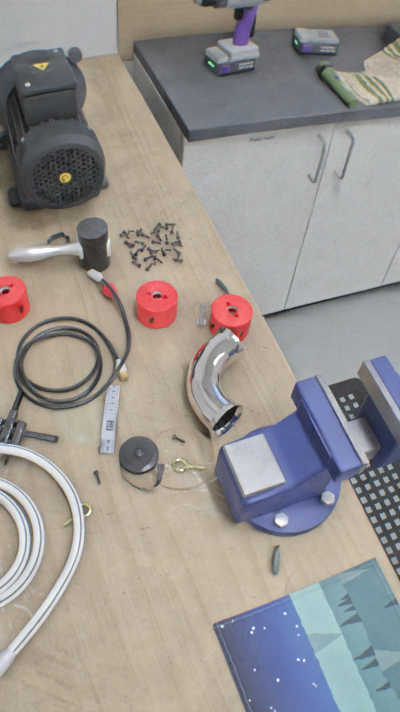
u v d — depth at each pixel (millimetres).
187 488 760
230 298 893
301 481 675
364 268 1953
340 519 752
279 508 728
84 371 849
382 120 1419
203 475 773
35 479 748
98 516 728
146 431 803
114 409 810
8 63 959
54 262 965
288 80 1376
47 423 796
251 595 687
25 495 721
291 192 1526
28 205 1018
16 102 940
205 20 1461
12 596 649
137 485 757
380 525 1679
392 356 2050
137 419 812
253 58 1361
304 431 688
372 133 1446
